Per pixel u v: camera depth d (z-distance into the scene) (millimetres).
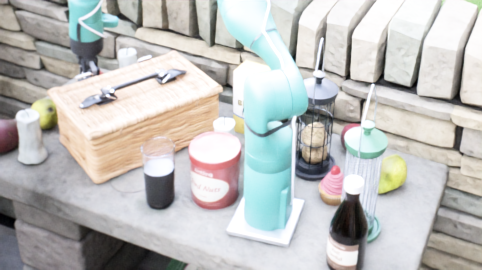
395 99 1528
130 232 1296
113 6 1759
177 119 1449
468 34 1513
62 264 1539
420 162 1519
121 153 1381
